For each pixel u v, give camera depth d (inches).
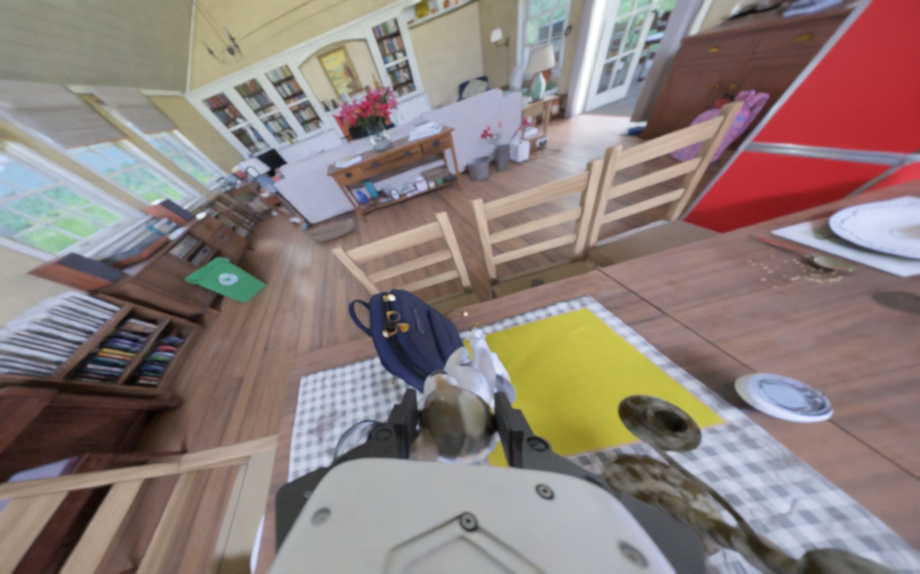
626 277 23.80
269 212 185.67
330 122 202.79
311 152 215.01
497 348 22.27
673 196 37.17
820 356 15.50
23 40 80.73
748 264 21.20
